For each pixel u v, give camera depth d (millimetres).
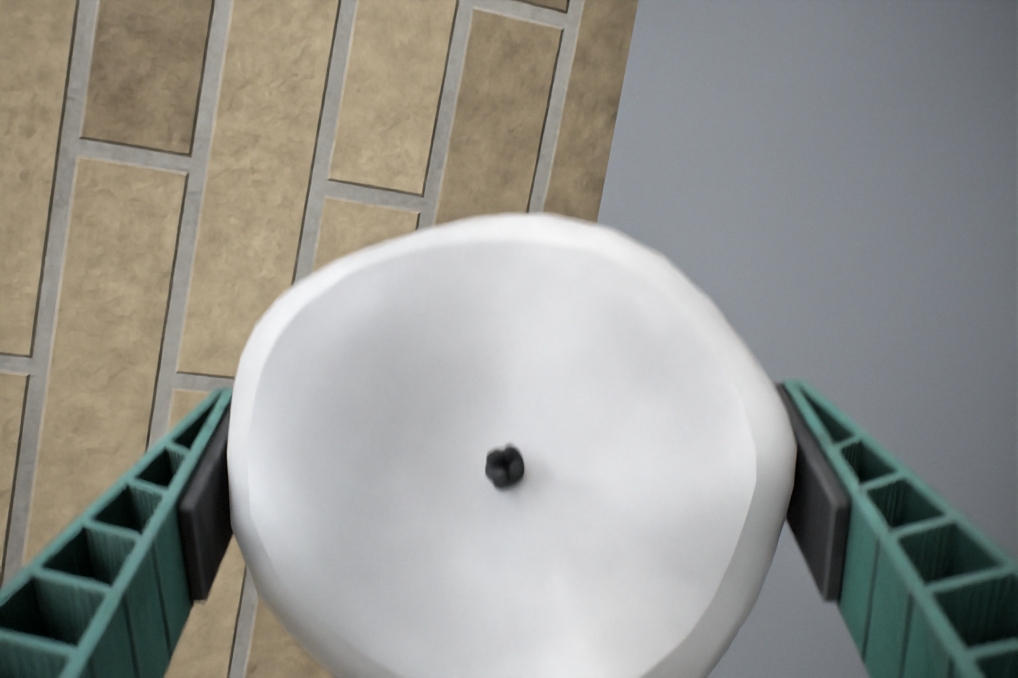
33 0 538
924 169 353
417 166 615
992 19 334
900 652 107
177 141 572
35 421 577
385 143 607
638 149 537
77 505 592
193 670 631
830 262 391
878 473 130
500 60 618
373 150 605
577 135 641
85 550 122
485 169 628
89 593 110
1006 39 328
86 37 549
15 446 576
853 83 392
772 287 421
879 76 379
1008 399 311
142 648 114
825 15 412
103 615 105
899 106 368
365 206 610
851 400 372
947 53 350
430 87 608
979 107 335
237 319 600
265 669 645
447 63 609
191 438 146
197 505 128
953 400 330
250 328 603
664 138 515
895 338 356
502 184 633
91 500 594
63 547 118
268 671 646
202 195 581
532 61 624
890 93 373
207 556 132
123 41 555
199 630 628
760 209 435
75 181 560
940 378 336
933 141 351
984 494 315
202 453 138
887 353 359
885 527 114
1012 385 310
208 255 588
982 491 315
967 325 328
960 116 342
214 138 578
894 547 111
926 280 346
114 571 121
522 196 638
